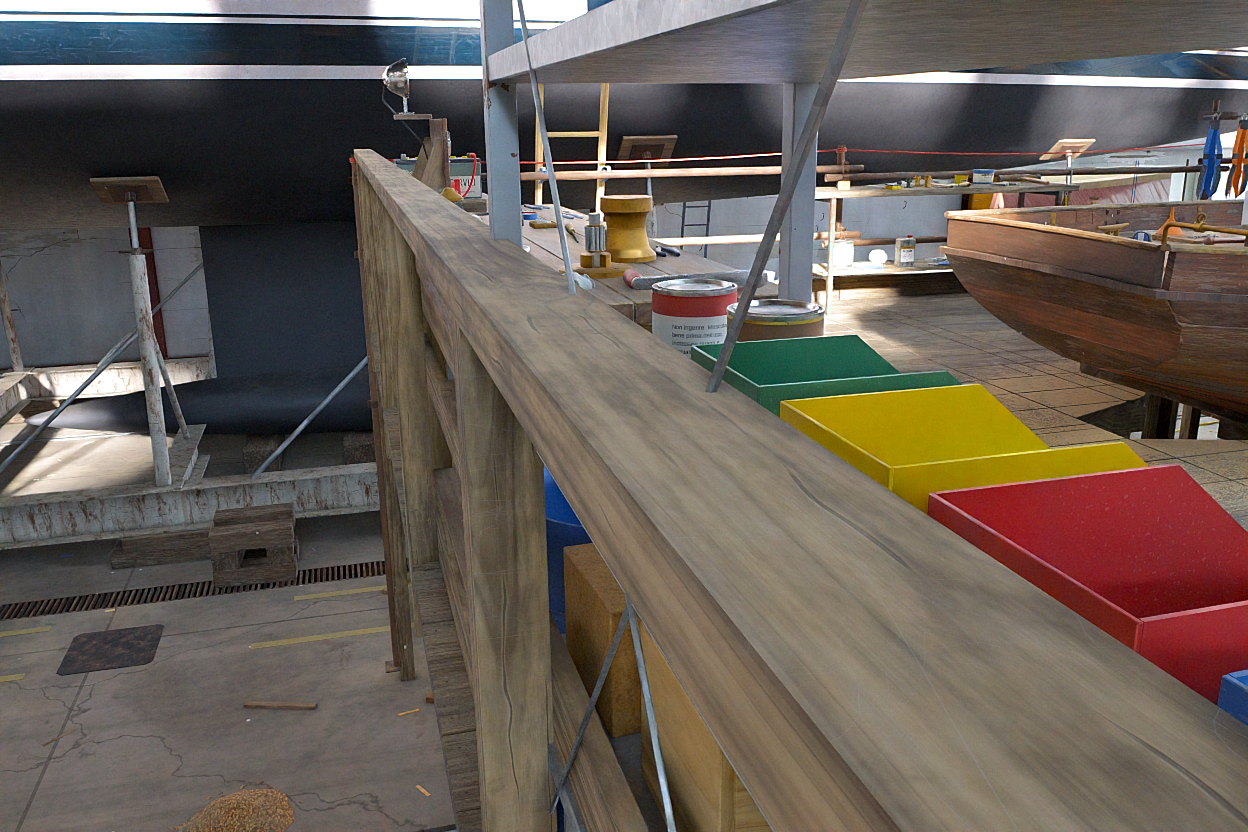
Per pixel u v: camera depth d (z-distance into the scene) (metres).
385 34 7.622
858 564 0.325
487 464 1.070
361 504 9.023
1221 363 3.359
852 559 0.329
